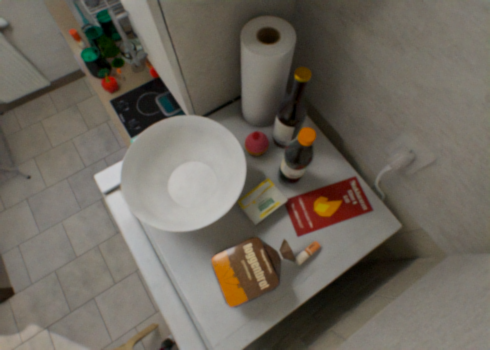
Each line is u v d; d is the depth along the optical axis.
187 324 0.570
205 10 0.479
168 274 0.616
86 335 1.820
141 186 0.618
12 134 2.363
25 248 2.020
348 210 0.654
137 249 0.624
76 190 2.183
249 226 0.640
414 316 0.480
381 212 0.653
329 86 0.654
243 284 0.507
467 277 0.488
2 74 2.100
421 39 0.406
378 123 0.579
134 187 0.595
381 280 0.747
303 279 0.599
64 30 1.581
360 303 0.692
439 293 0.497
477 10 0.332
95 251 2.014
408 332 0.448
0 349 1.792
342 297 0.828
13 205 2.139
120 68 1.484
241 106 0.760
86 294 1.909
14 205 2.138
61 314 1.865
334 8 0.514
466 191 0.482
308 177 0.685
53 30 2.136
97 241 2.040
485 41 0.342
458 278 0.503
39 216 2.106
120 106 1.370
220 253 0.531
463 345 0.349
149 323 1.846
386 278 0.736
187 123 0.635
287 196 0.667
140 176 0.622
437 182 0.527
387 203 0.709
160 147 0.654
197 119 0.625
